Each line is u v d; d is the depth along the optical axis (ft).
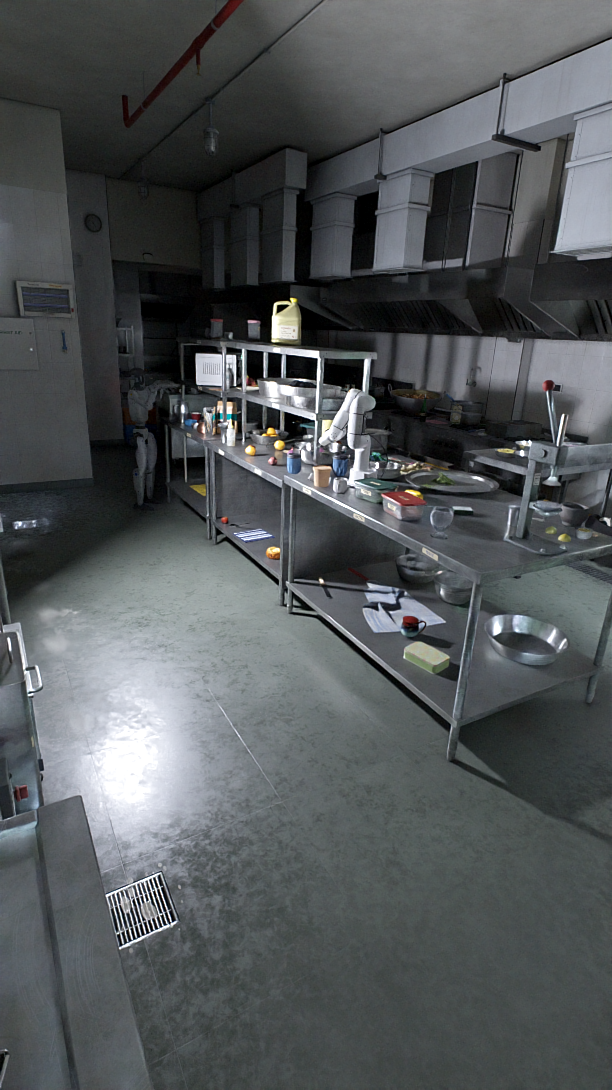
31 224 17.202
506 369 19.827
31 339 17.739
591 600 13.308
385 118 16.153
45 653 10.194
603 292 13.858
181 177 23.653
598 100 11.502
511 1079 4.618
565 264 14.621
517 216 18.608
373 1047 4.783
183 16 11.305
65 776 7.470
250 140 18.586
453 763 8.015
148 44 12.505
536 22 10.936
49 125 16.651
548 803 7.397
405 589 11.700
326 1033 4.864
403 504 8.527
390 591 11.469
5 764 5.102
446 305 19.165
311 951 5.501
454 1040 4.856
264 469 12.036
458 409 20.413
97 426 26.812
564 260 17.914
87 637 10.771
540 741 8.537
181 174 23.182
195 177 23.550
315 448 11.631
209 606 12.181
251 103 15.522
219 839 6.657
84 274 24.549
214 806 7.111
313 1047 4.765
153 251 25.871
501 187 18.803
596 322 16.317
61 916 2.788
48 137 16.729
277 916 5.814
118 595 12.482
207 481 15.403
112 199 24.442
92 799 7.131
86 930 2.730
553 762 8.122
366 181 18.203
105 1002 2.445
